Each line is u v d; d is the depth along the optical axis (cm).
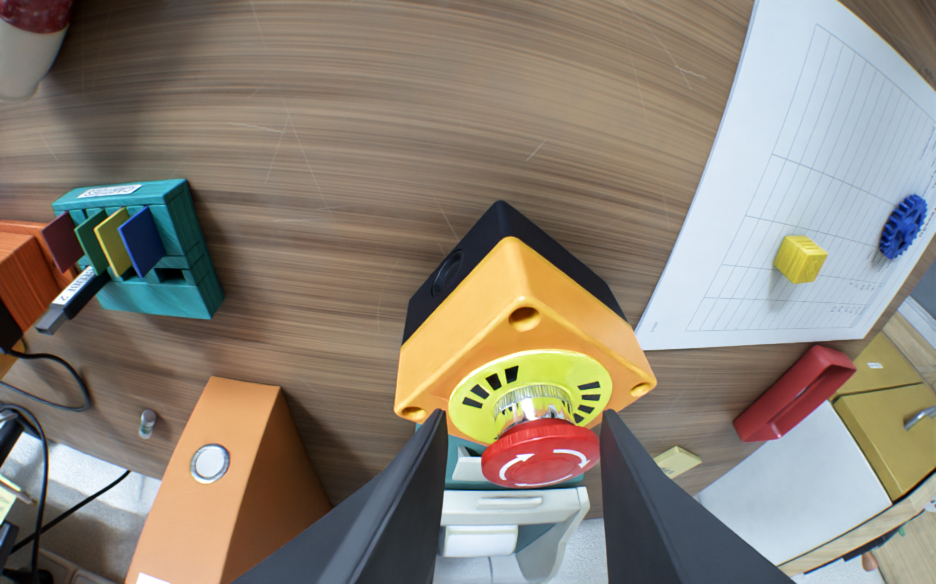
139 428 23.5
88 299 11.1
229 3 8.2
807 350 23.6
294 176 12.7
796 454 37.0
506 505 18.7
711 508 49.9
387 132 12.0
